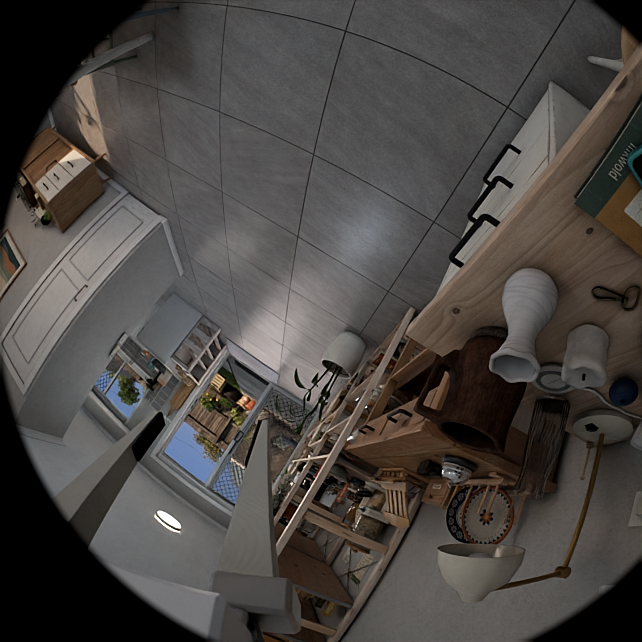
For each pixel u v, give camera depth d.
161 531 2.176
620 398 0.422
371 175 1.319
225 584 0.051
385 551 1.231
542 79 0.718
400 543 1.277
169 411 4.164
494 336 0.499
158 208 2.481
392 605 0.917
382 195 1.376
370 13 0.770
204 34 1.002
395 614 0.851
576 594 0.386
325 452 2.223
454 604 0.682
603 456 0.627
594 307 0.387
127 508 2.070
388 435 0.907
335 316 2.368
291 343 3.214
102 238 2.274
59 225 2.033
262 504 0.085
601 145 0.240
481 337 0.509
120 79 1.390
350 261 1.820
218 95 1.281
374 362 2.392
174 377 4.444
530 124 0.693
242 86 1.195
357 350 2.358
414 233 1.457
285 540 1.142
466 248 0.677
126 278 2.379
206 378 4.618
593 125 0.230
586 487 0.614
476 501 0.751
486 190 0.584
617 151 0.222
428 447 0.783
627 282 0.329
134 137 1.833
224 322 3.865
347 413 2.394
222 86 1.228
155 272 2.792
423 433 0.709
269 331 3.269
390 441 0.896
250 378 5.691
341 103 1.104
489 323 0.521
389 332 2.189
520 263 0.405
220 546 2.878
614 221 0.275
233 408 7.671
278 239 1.979
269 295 2.633
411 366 1.359
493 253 0.416
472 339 0.522
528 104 0.805
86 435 2.842
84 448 2.442
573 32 0.547
